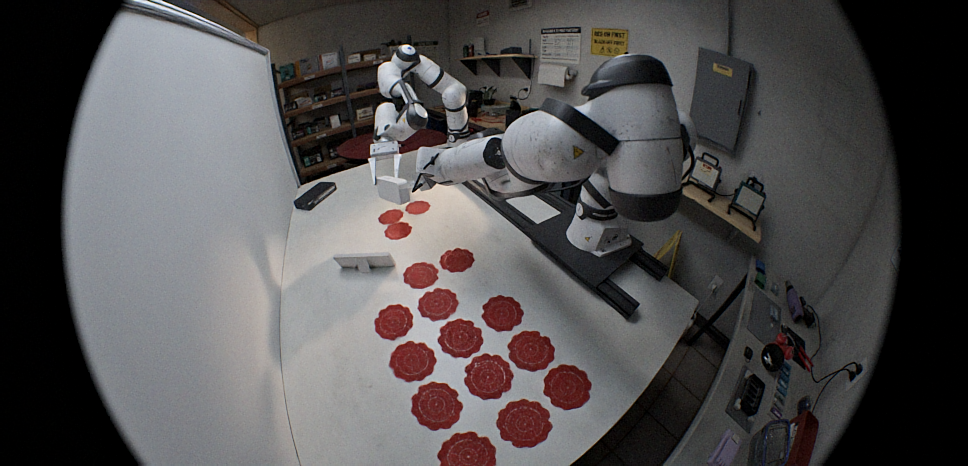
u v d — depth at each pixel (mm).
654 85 194
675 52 851
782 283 520
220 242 333
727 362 384
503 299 606
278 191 842
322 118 2368
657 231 1394
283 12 1362
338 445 284
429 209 963
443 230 851
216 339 217
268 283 527
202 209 281
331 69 1906
